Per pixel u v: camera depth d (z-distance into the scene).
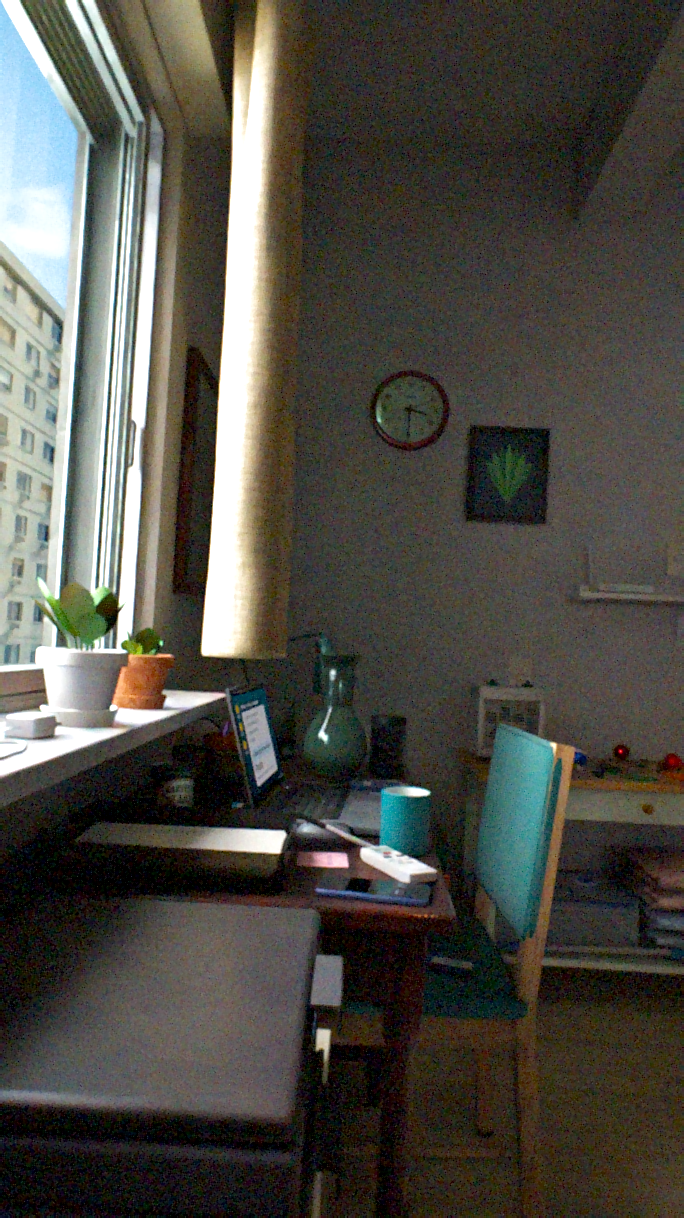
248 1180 0.489
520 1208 1.396
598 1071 2.060
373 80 2.664
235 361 1.492
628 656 2.865
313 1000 0.641
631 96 2.319
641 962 2.321
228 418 1.490
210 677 2.495
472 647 2.883
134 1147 0.493
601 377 2.910
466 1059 2.085
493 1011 1.370
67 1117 0.492
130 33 1.548
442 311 2.937
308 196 2.970
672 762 2.557
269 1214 0.489
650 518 2.883
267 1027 0.601
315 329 2.949
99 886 1.018
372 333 2.942
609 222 2.910
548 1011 2.391
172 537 1.931
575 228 2.935
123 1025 0.592
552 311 2.925
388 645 2.893
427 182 2.959
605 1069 2.072
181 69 1.666
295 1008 0.634
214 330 2.286
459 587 2.894
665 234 2.924
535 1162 1.376
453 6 2.339
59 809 1.293
